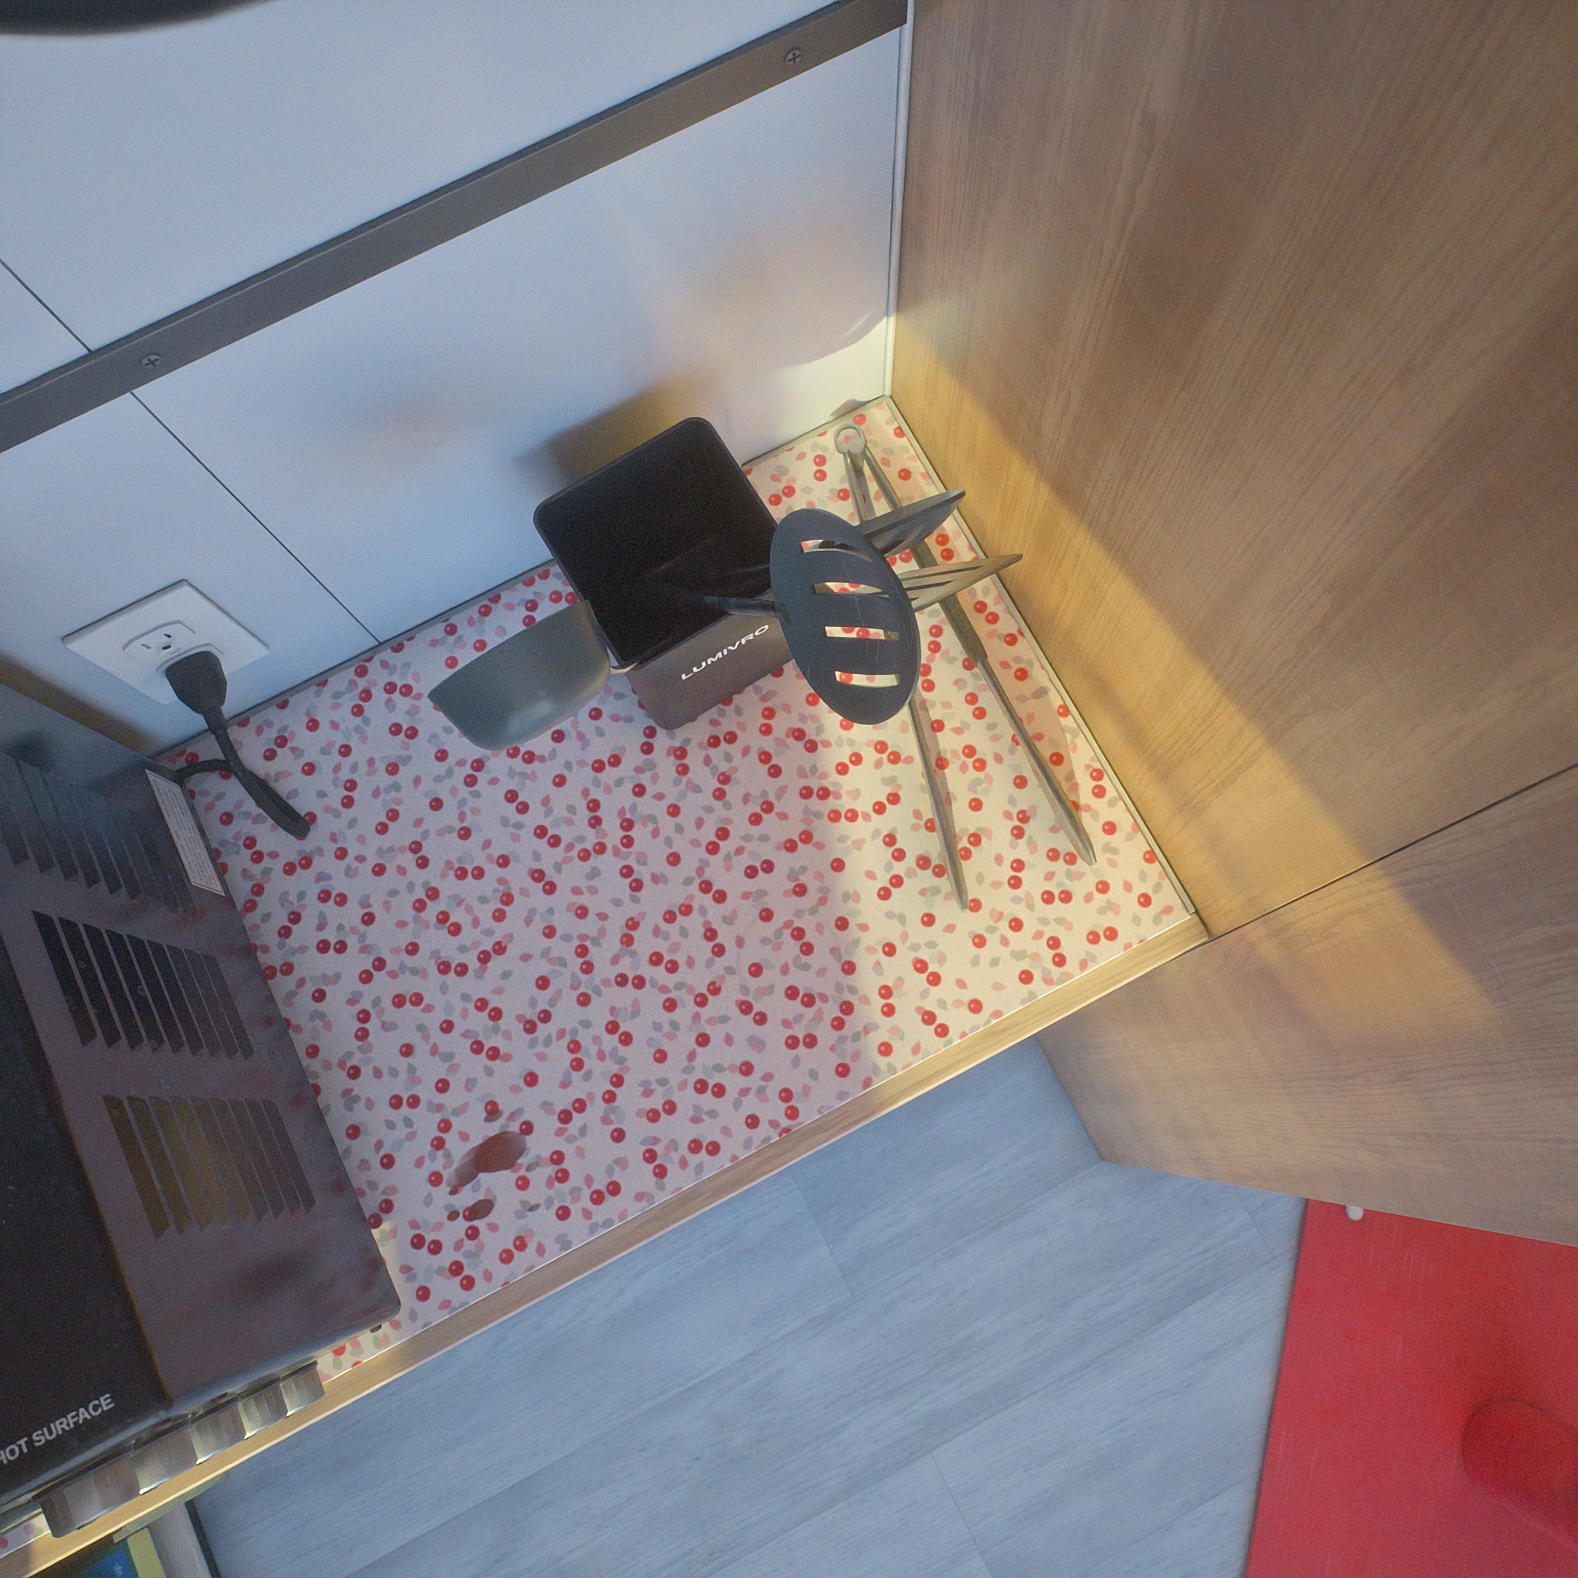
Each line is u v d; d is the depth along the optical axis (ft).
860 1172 5.694
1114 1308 5.532
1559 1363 5.383
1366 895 2.074
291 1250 2.318
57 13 0.915
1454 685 1.583
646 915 2.914
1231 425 1.777
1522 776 1.543
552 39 1.813
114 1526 2.681
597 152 2.016
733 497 2.778
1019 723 2.903
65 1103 1.868
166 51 1.564
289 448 2.312
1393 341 1.390
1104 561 2.426
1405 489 1.491
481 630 3.079
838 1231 5.643
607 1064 2.844
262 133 1.725
